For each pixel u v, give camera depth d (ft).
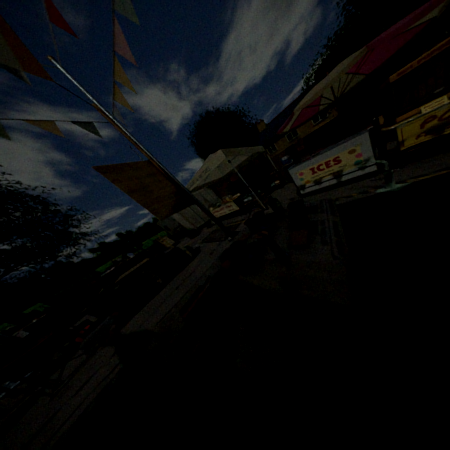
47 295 12.985
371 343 0.245
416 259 2.330
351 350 0.250
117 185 3.039
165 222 28.814
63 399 3.575
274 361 0.741
